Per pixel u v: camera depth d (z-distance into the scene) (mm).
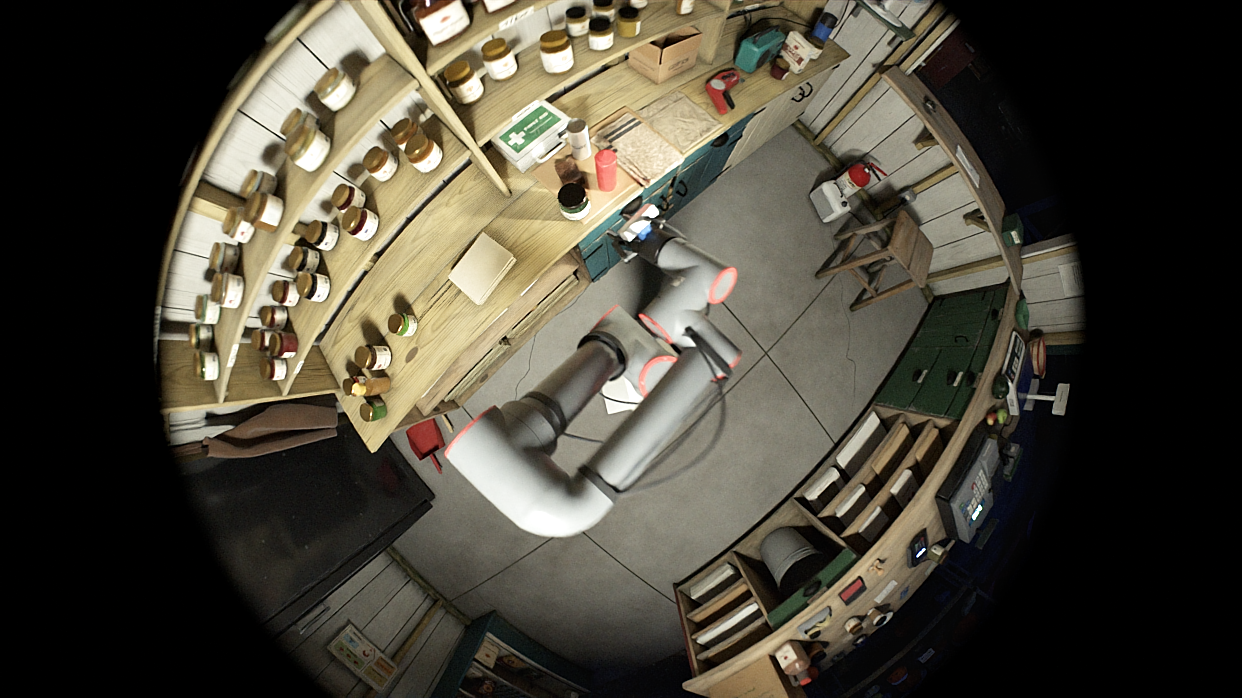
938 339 1415
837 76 1229
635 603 1718
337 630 778
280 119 312
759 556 1625
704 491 1748
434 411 1409
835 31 949
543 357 1776
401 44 279
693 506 1745
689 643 1128
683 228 1800
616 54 650
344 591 1083
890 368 1768
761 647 816
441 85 627
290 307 625
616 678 1681
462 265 880
